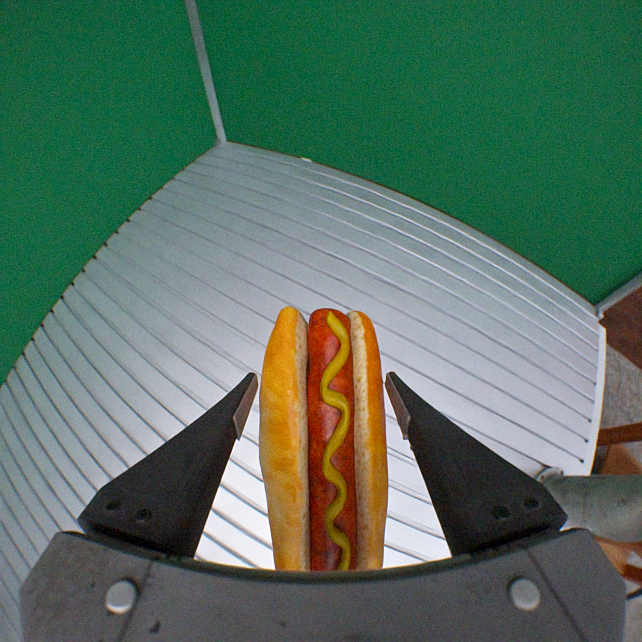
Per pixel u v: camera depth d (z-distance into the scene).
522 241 0.560
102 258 0.580
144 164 0.591
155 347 0.484
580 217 0.413
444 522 0.061
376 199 0.647
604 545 0.681
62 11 0.217
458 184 0.550
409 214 0.628
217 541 0.354
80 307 0.520
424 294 0.535
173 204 0.650
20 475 0.348
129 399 0.440
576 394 0.441
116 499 0.054
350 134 0.586
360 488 0.117
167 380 0.458
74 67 0.294
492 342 0.493
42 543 0.297
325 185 0.667
